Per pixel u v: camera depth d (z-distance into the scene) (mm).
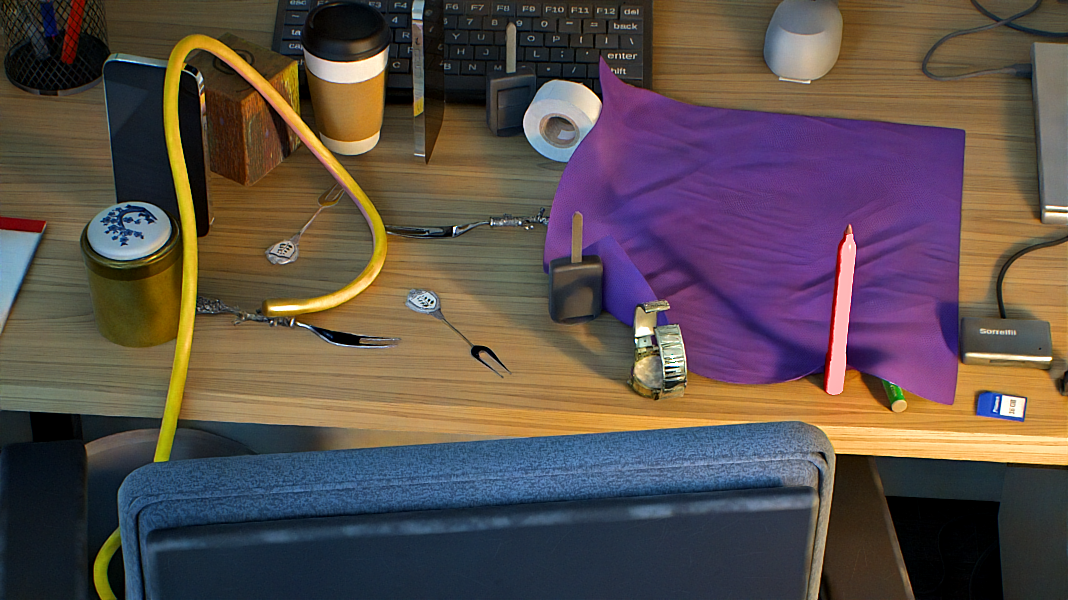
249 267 2141
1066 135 2241
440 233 2171
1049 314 2116
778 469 1706
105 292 2044
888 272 2146
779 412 2035
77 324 2092
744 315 2107
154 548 1660
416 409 2038
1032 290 2135
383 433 3050
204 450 2708
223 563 1674
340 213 2189
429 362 2068
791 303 2117
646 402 2040
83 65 2318
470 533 1678
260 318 2086
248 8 2382
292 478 1674
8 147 2242
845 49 2352
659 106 2282
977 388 2056
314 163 2233
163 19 2369
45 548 2022
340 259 2150
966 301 2125
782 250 2163
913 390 2041
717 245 2166
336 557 1680
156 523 1680
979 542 3018
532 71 2232
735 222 2186
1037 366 2068
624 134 2257
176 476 1671
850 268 1973
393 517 1674
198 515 1677
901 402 2028
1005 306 2121
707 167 2234
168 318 2064
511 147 2251
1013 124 2282
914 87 2316
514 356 2074
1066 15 2392
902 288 2132
